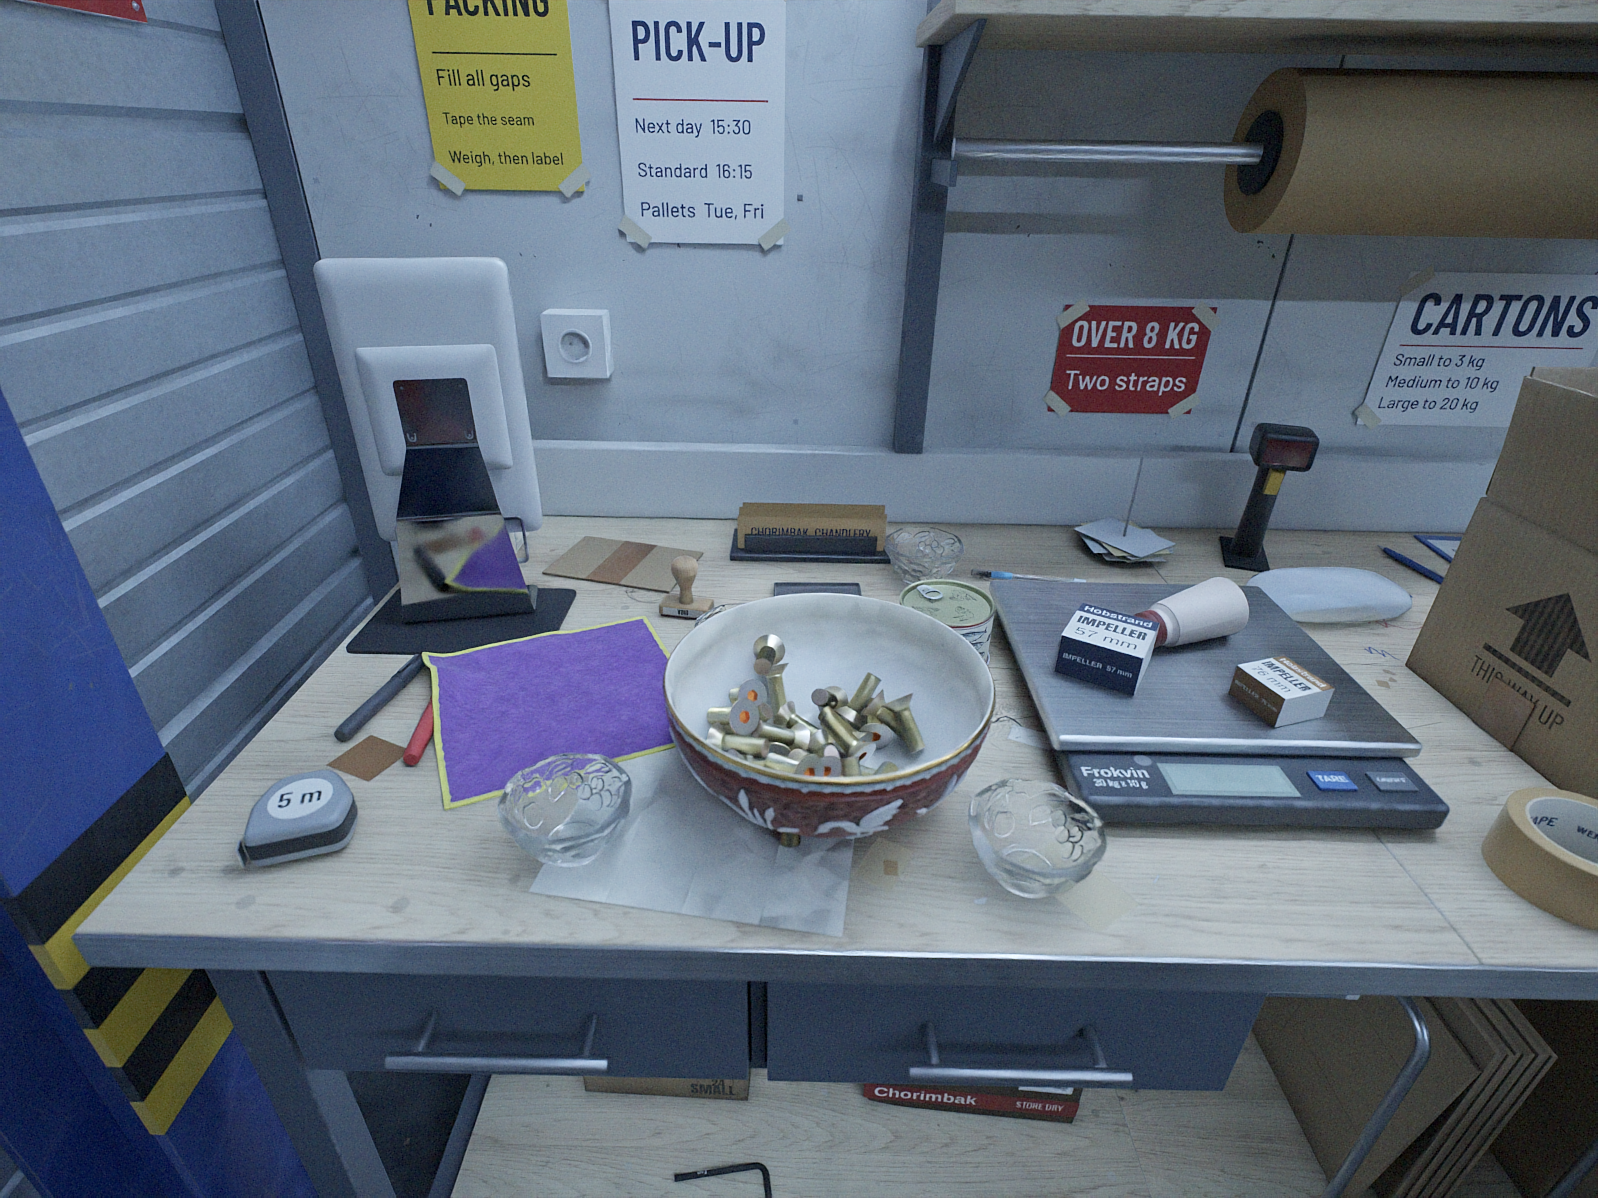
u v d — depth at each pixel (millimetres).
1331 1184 966
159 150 906
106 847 661
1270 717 734
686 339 1169
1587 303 1125
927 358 1117
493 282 843
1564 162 813
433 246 1115
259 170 1073
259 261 1077
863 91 1021
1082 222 1089
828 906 613
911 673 771
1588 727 711
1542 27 746
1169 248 1102
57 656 614
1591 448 698
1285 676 746
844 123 1038
